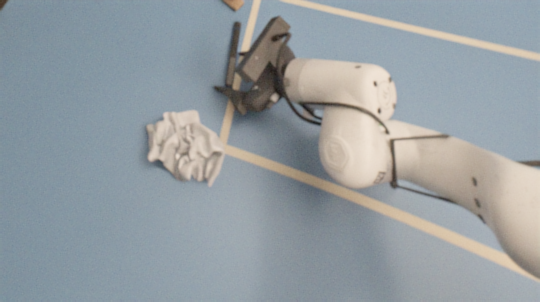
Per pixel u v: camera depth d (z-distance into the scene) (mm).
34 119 682
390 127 490
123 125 674
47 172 635
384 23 799
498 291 574
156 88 712
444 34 786
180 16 803
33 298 557
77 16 801
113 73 728
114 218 600
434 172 471
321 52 758
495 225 349
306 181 629
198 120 675
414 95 714
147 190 619
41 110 690
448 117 694
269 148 655
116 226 595
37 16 800
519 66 752
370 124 445
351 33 784
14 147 657
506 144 675
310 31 785
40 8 812
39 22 792
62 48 758
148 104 695
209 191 618
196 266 570
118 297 554
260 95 580
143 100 699
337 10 815
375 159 435
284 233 592
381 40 776
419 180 486
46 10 809
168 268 569
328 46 766
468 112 701
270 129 672
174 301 551
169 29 784
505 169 362
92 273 567
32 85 716
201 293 555
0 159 648
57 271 570
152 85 715
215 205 608
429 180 476
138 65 738
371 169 432
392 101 472
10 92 709
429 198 625
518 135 684
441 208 619
